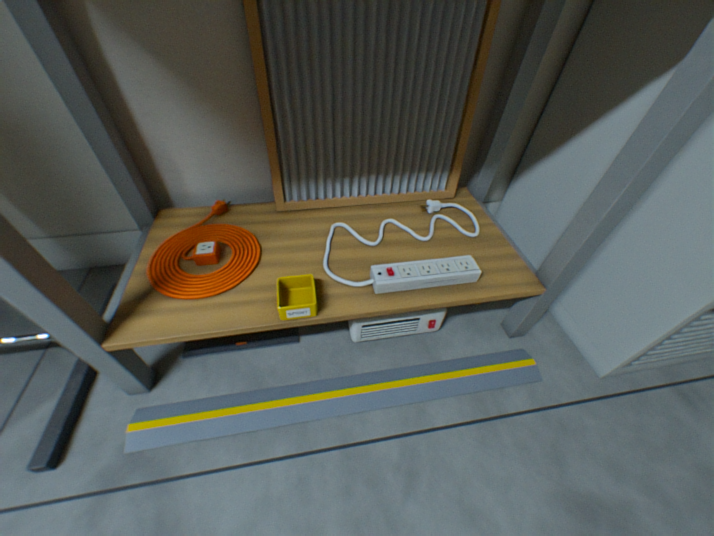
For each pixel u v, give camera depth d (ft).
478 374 2.324
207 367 2.341
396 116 2.324
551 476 1.921
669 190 1.803
